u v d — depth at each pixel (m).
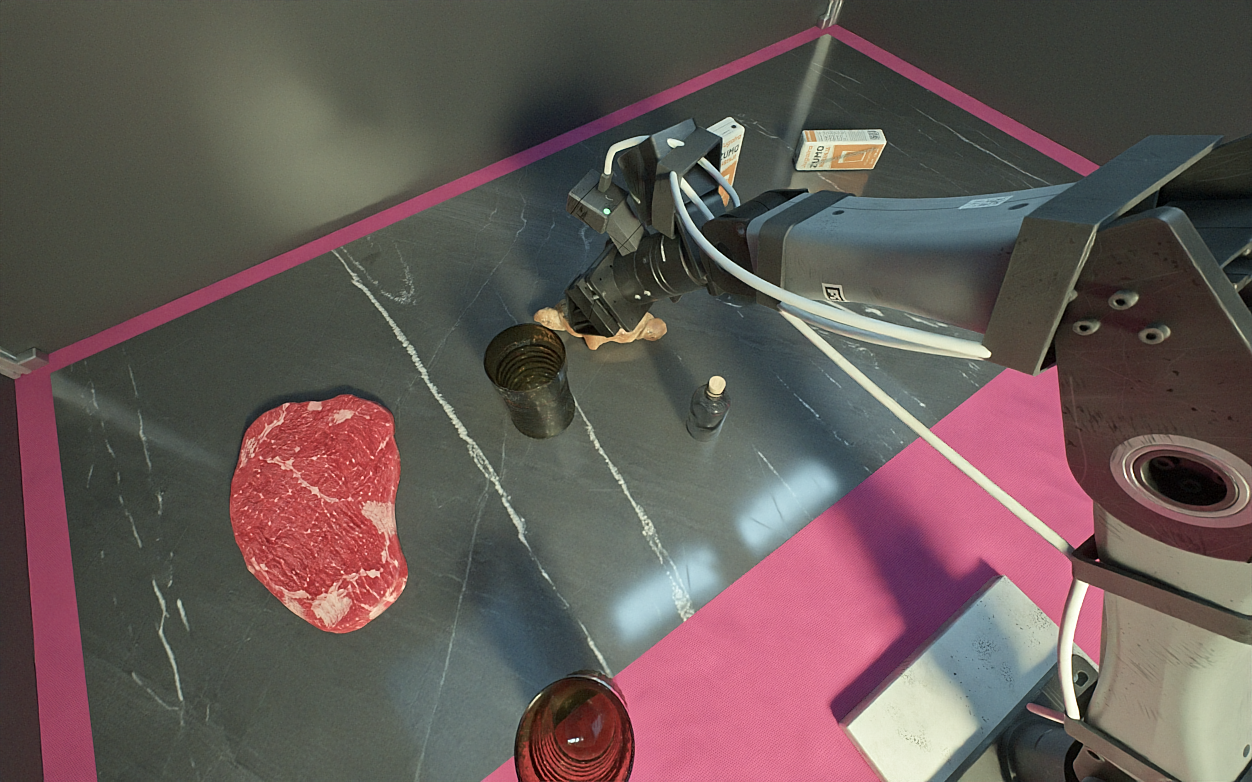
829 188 0.719
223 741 0.407
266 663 0.434
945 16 0.794
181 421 0.555
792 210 0.288
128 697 0.424
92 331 0.616
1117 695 0.241
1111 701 0.247
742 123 0.800
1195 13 0.585
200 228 0.600
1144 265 0.141
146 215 0.560
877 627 0.437
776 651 0.430
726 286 0.356
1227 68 0.586
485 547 0.479
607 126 0.806
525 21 0.638
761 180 0.731
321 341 0.605
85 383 0.584
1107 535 0.204
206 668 0.434
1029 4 0.703
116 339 0.616
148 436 0.547
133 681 0.430
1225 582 0.175
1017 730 0.371
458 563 0.472
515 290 0.638
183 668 0.434
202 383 0.580
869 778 0.386
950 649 0.413
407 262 0.667
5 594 0.449
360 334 0.609
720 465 0.514
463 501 0.502
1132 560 0.200
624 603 0.451
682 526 0.484
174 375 0.586
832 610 0.445
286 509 0.483
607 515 0.491
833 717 0.406
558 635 0.440
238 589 0.465
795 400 0.549
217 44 0.489
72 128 0.475
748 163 0.750
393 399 0.563
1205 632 0.190
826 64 0.878
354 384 0.574
